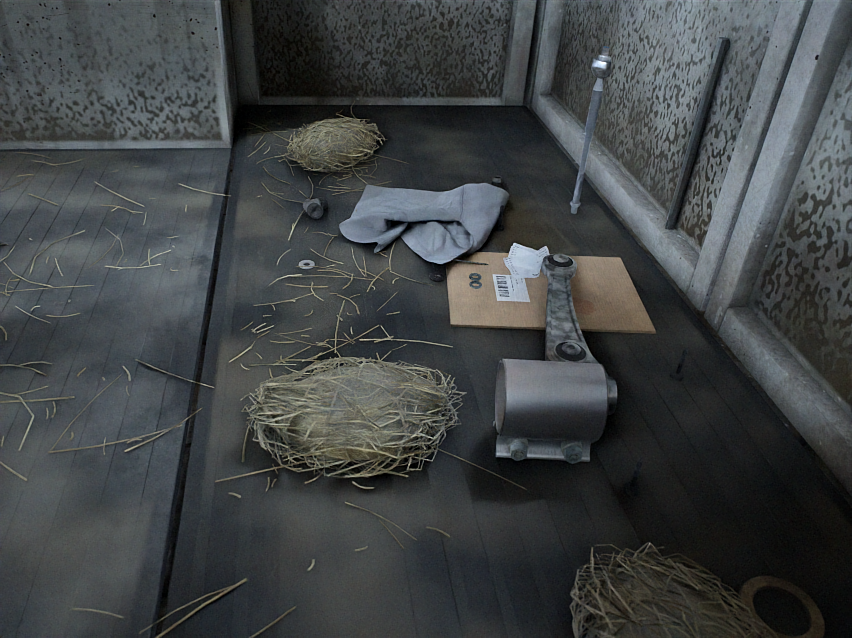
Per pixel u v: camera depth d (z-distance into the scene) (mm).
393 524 717
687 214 1164
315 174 1393
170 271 1083
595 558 699
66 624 611
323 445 755
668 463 811
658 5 1226
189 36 1367
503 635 627
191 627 615
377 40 1750
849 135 811
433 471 779
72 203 1245
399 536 707
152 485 742
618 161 1408
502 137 1630
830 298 852
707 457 821
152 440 793
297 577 663
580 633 595
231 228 1204
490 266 1138
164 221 1211
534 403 742
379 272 1115
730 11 1022
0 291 1014
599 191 1442
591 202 1371
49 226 1172
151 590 643
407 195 1328
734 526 742
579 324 1019
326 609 636
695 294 1095
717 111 1066
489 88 1865
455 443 818
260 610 633
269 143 1518
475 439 825
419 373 917
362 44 1749
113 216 1215
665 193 1230
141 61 1380
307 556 682
